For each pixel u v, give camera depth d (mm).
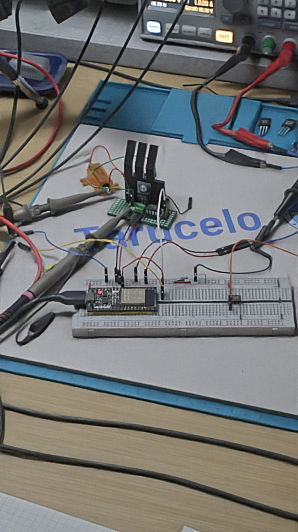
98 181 1078
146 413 909
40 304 986
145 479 864
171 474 867
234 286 983
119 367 933
